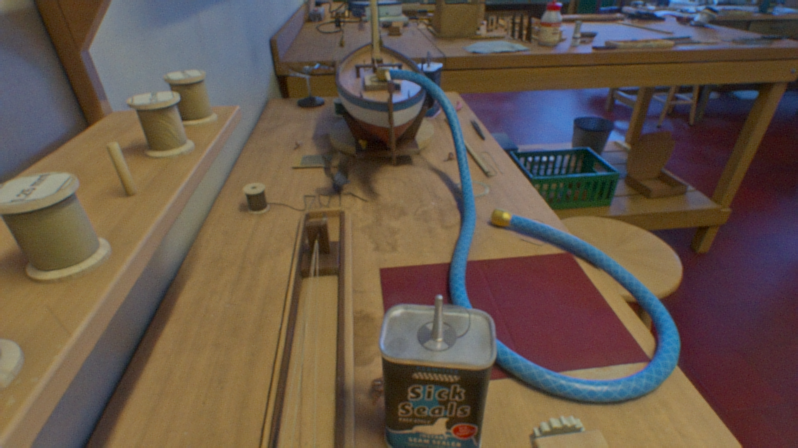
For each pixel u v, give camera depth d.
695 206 1.694
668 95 3.080
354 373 0.369
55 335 0.145
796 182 2.406
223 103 0.716
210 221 0.582
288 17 1.534
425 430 0.290
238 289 0.463
